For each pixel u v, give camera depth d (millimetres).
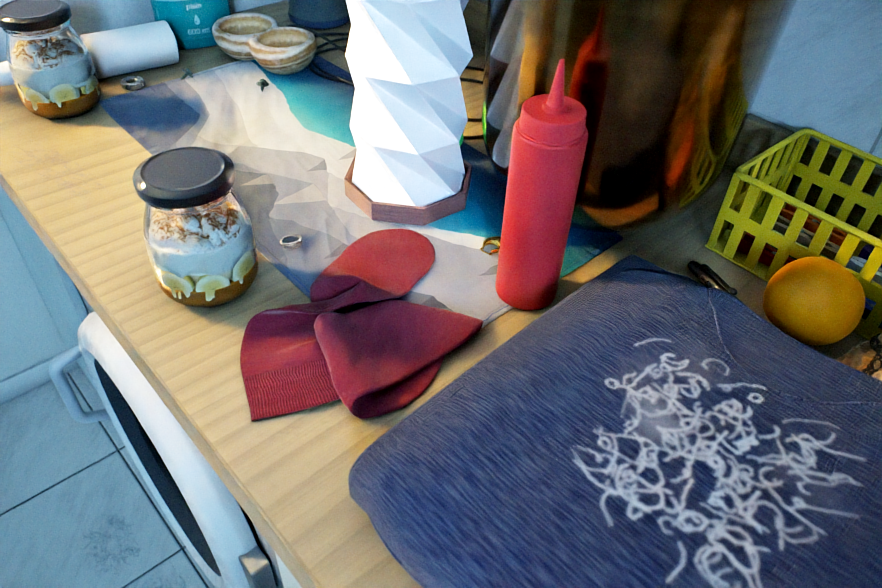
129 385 809
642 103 516
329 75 875
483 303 583
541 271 548
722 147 573
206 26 913
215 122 786
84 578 1301
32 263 1322
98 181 692
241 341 541
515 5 525
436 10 541
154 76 865
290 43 897
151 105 809
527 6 514
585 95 523
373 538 425
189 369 518
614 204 582
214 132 770
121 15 924
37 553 1333
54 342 1607
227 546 818
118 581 1300
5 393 1577
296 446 472
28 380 1600
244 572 843
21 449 1502
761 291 611
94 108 800
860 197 649
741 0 469
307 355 521
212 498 795
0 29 839
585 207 592
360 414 490
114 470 1473
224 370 518
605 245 649
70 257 606
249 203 674
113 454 1502
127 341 543
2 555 1327
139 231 636
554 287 572
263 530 453
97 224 641
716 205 707
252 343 535
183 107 809
